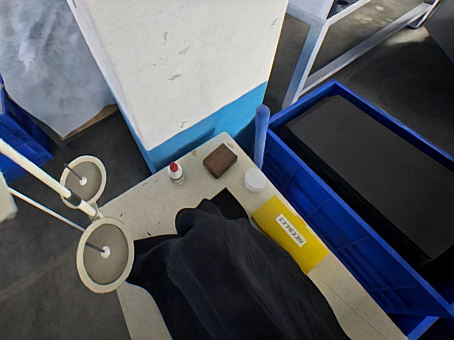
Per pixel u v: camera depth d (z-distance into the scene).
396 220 0.728
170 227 0.748
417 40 1.787
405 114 1.486
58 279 1.341
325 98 1.036
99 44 0.489
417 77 1.614
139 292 0.667
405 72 1.654
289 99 1.550
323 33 1.160
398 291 0.751
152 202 0.805
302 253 0.612
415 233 0.702
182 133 0.830
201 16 0.537
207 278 0.497
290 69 1.870
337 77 1.741
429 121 1.433
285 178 1.061
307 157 0.926
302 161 0.895
